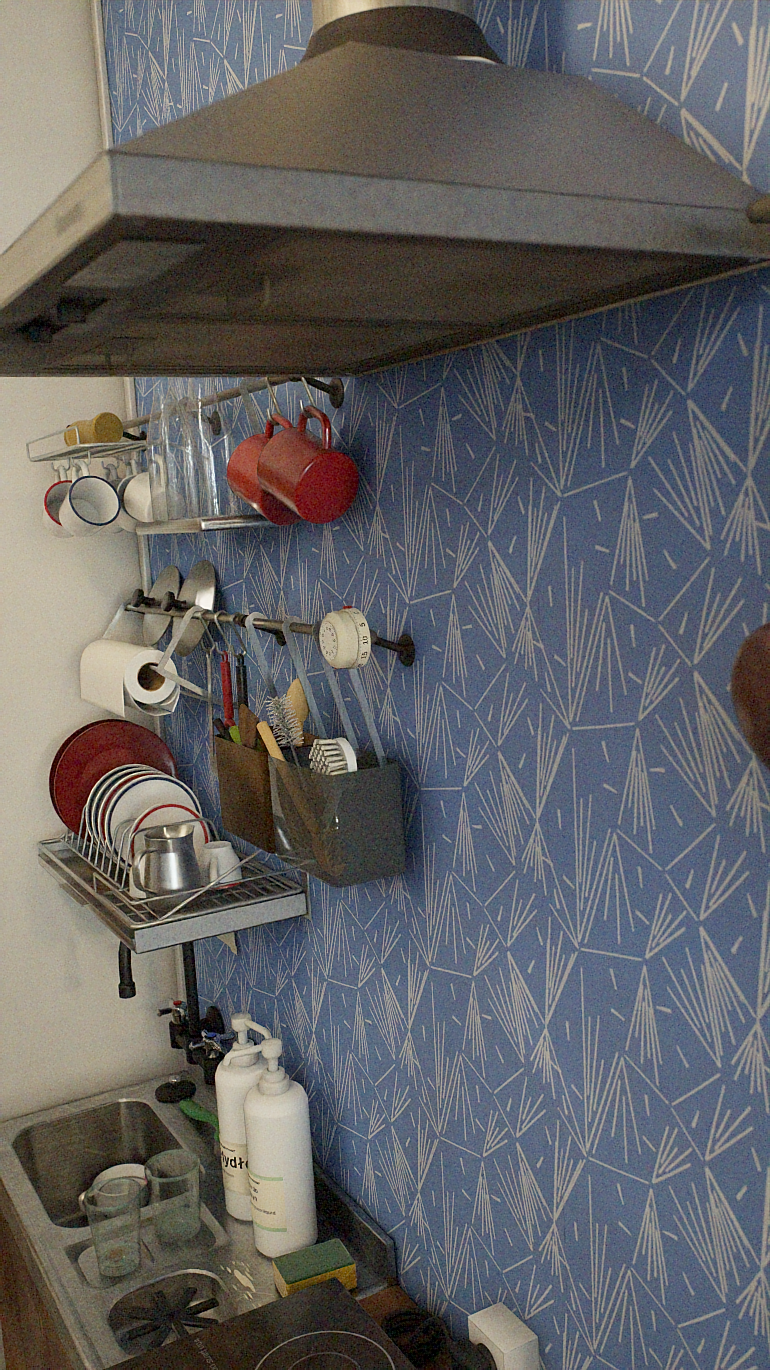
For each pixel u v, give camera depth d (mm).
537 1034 1145
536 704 1081
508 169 688
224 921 1523
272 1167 1521
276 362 1174
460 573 1164
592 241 695
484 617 1137
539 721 1080
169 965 2084
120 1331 1491
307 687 1413
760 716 736
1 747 1909
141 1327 1437
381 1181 1489
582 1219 1118
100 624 1968
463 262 749
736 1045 910
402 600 1268
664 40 849
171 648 1658
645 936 988
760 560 831
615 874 1012
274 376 1244
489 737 1155
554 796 1075
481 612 1141
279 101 672
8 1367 1959
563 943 1090
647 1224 1033
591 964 1057
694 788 916
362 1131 1520
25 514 1892
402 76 772
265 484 1315
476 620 1150
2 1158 1834
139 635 2001
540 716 1078
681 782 928
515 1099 1194
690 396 870
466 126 728
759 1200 909
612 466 953
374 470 1287
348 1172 1574
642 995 1001
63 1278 1530
